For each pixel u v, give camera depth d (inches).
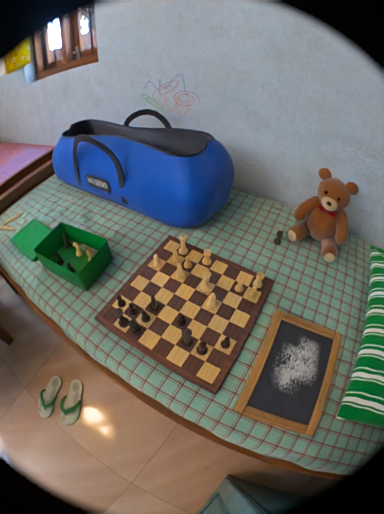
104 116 41.95
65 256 26.81
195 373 17.82
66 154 32.33
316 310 21.54
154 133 31.28
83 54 38.00
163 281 23.82
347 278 23.86
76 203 33.71
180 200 25.06
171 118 35.59
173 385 17.49
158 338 19.89
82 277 22.10
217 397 16.77
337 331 19.80
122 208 32.43
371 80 15.60
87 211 32.13
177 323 20.73
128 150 27.10
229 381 17.69
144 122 38.72
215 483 22.11
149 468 23.85
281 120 26.94
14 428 24.72
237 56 23.06
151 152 25.46
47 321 24.76
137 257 26.34
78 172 32.44
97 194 33.45
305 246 27.22
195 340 19.75
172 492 21.16
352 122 21.22
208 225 29.68
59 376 32.70
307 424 14.20
